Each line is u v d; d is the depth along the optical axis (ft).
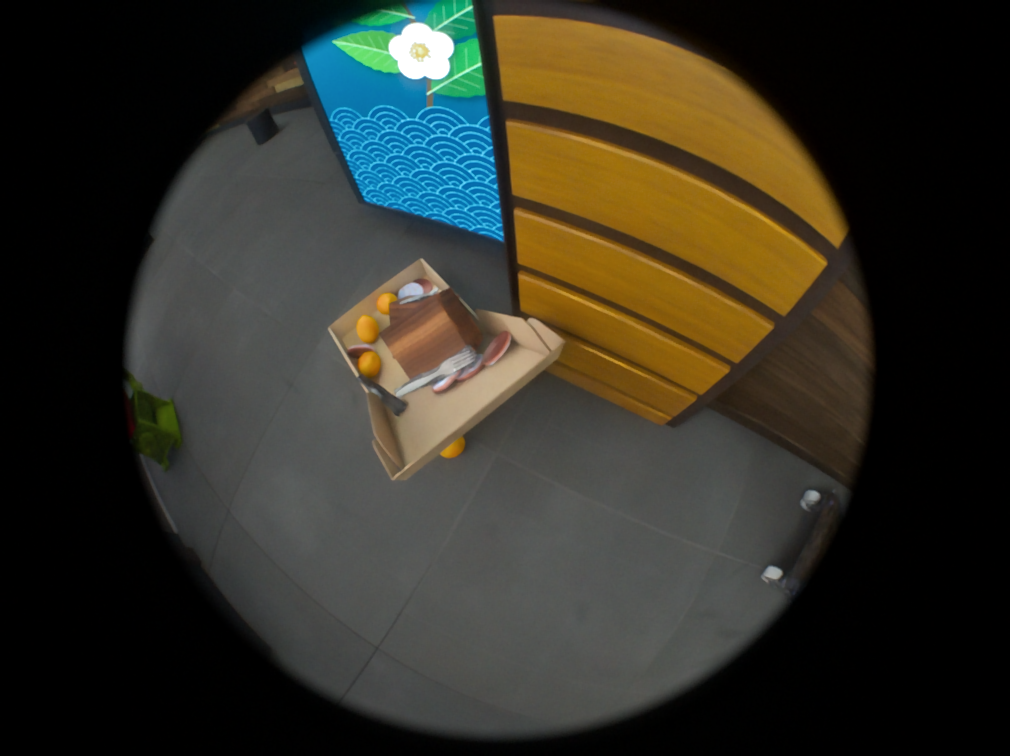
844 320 1.091
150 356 3.533
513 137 1.102
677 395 2.077
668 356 1.788
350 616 2.197
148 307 4.064
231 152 6.124
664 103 0.696
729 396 2.346
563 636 2.063
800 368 1.607
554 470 2.587
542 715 1.711
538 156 1.134
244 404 3.017
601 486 2.506
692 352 1.647
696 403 2.102
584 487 2.516
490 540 2.421
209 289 3.794
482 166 2.305
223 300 3.645
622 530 2.359
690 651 1.812
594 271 1.555
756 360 1.427
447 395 2.243
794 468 2.308
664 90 0.655
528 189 1.312
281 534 2.492
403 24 1.256
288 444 2.820
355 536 2.482
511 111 1.027
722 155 0.732
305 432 2.854
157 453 2.621
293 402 2.977
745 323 1.252
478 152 2.193
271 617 2.134
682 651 1.832
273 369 3.138
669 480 2.462
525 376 1.668
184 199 5.700
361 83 1.871
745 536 2.171
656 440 2.595
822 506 1.817
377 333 3.039
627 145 0.940
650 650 1.900
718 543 2.197
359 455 2.745
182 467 2.776
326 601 2.249
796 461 2.329
